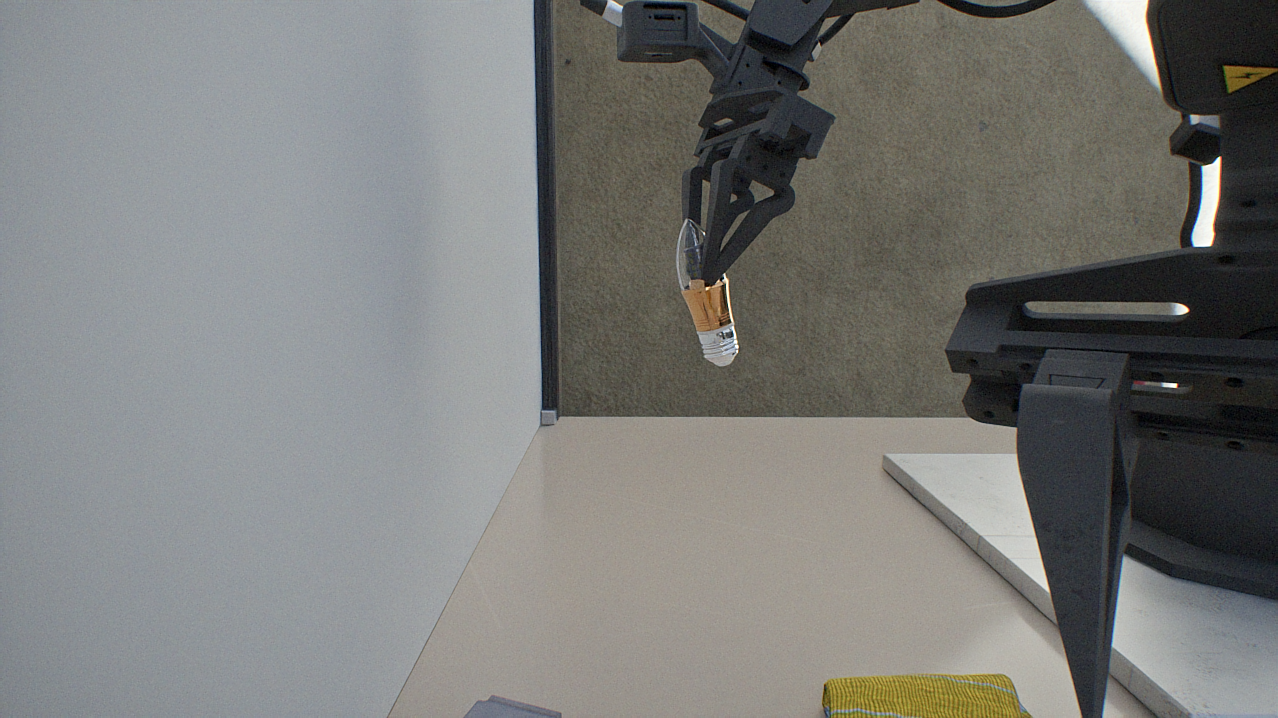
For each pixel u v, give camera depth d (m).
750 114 0.421
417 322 0.348
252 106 0.197
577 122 1.659
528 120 0.707
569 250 1.713
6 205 0.120
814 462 0.672
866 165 1.683
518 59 0.645
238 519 0.191
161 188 0.160
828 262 1.724
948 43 1.634
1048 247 1.721
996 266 1.729
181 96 0.166
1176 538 0.446
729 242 0.423
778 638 0.371
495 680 0.334
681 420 0.828
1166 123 1.671
